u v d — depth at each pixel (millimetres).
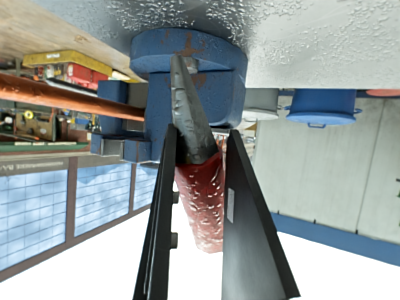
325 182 2561
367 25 163
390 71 246
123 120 321
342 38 186
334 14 154
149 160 280
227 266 88
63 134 11739
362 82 296
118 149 307
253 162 2937
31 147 9811
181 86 81
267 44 215
